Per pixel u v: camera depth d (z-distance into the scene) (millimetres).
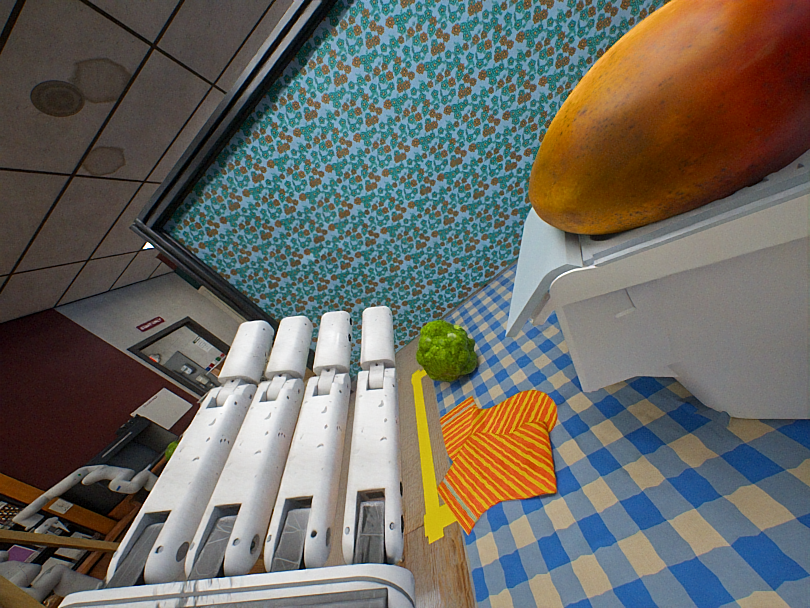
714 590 197
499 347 562
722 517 218
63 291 2914
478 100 635
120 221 2732
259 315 800
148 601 51
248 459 77
